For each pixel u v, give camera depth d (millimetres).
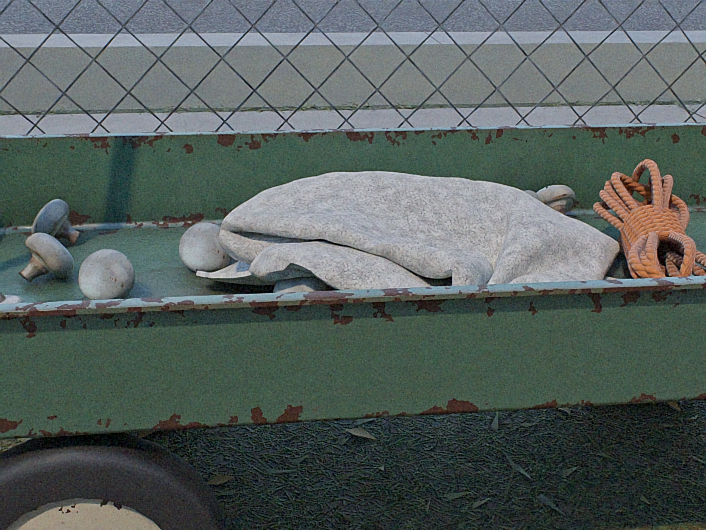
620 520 839
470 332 588
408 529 823
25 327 547
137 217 936
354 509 848
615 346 606
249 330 567
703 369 623
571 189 951
